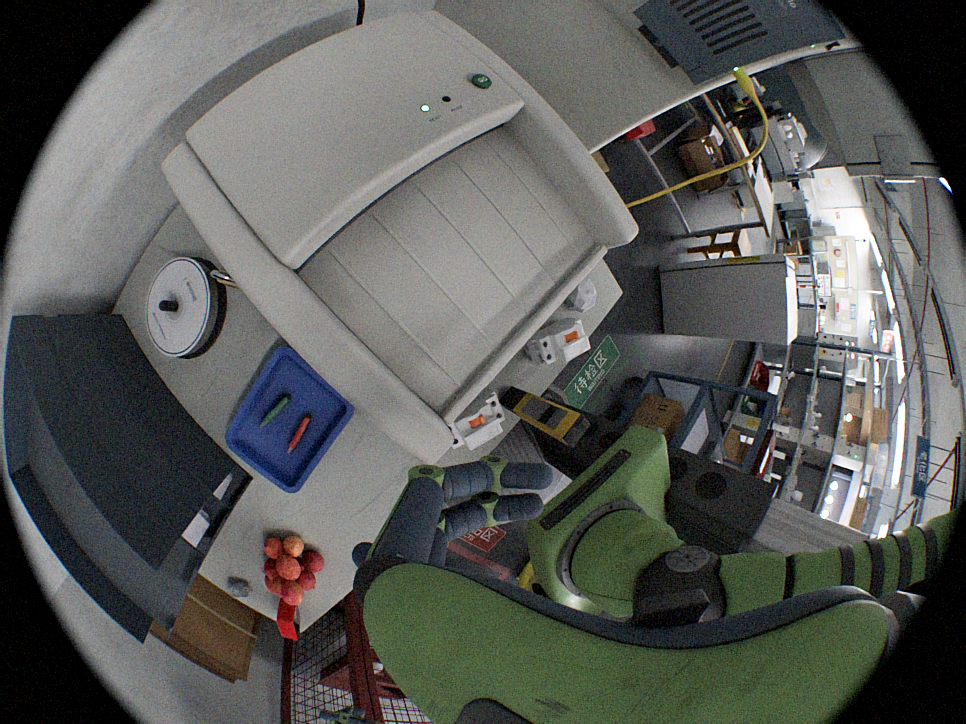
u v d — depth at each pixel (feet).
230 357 0.846
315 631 2.407
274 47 0.371
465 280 0.761
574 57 0.647
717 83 0.384
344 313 0.654
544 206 0.816
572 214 0.864
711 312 4.131
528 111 0.618
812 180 7.414
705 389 3.533
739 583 0.457
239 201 0.381
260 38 0.280
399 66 0.438
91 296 0.333
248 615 1.594
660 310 5.259
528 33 0.626
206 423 0.815
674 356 5.662
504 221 0.778
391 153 0.492
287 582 0.811
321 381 0.954
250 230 0.423
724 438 7.009
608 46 0.519
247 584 0.901
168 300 0.604
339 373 0.540
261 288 0.450
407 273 0.700
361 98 0.431
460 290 0.760
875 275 5.625
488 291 0.791
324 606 1.093
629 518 1.039
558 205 0.839
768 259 2.799
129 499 0.278
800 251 11.285
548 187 0.817
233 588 0.807
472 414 1.048
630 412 4.548
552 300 0.833
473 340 0.794
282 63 0.307
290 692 1.133
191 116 0.346
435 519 0.296
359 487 1.123
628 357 4.992
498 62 0.539
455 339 0.774
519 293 0.828
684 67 0.382
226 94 0.406
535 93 0.601
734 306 3.646
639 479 1.273
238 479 0.883
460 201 0.721
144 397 0.539
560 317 1.392
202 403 0.802
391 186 0.576
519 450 3.283
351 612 1.789
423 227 0.696
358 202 0.514
